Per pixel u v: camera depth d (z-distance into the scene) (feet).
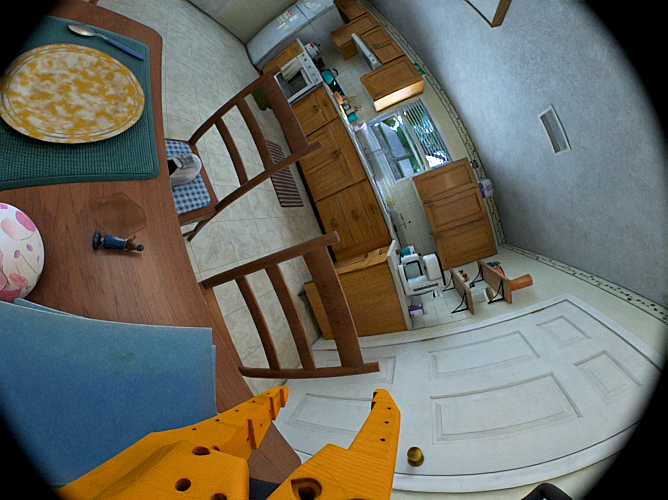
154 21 2.451
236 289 3.739
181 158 1.582
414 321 4.391
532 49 1.398
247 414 0.184
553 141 2.209
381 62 6.047
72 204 0.424
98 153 0.526
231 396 0.816
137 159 0.718
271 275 1.532
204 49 4.399
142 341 0.313
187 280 0.864
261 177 1.957
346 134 6.679
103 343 0.236
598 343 0.975
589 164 1.495
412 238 8.163
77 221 0.441
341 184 7.223
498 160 4.875
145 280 0.671
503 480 0.616
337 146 6.938
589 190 1.682
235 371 0.907
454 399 1.933
